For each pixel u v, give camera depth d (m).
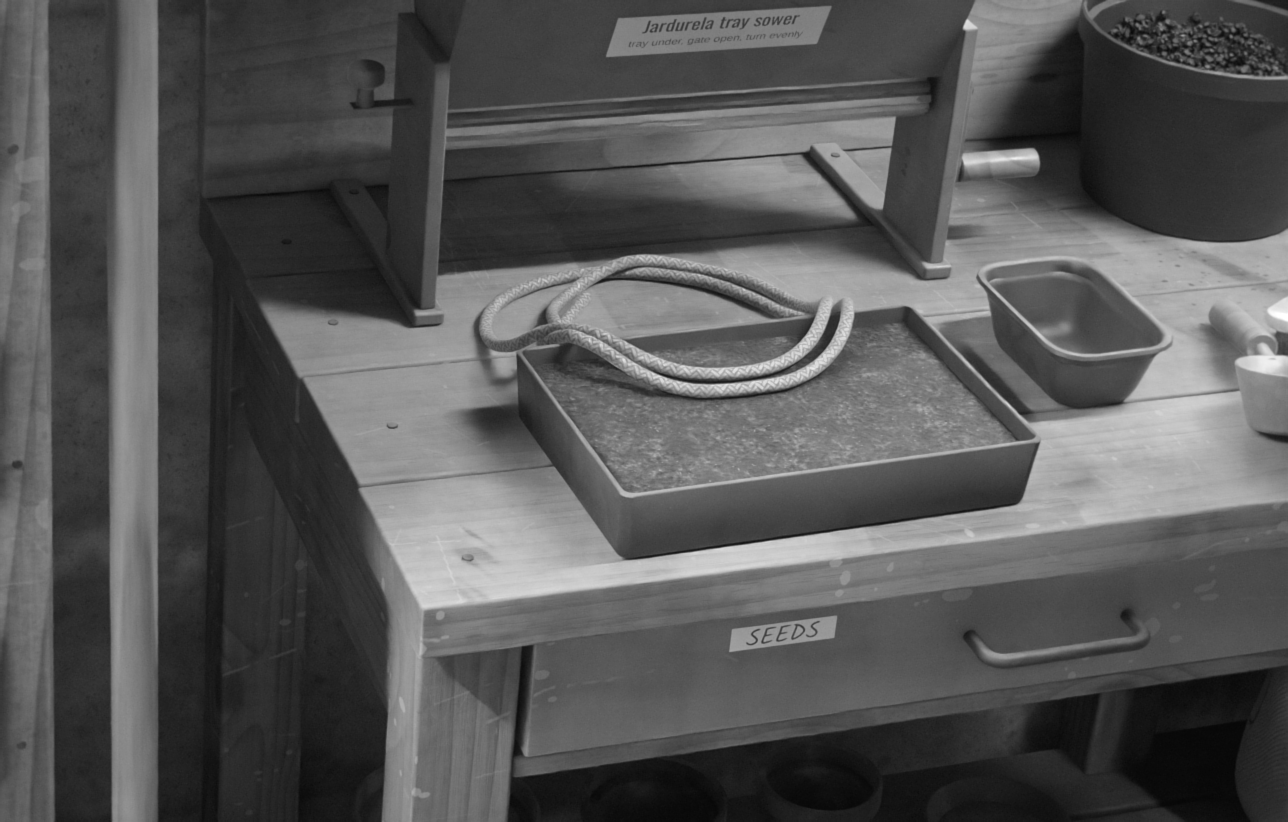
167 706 2.634
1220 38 2.524
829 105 2.296
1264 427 2.179
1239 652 2.223
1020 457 2.063
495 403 2.146
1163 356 2.295
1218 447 2.182
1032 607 2.131
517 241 2.364
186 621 2.597
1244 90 2.381
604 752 2.072
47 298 1.747
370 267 2.309
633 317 2.274
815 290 2.337
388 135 2.403
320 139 2.384
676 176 2.490
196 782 2.685
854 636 2.088
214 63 2.322
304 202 2.390
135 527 1.852
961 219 2.467
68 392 2.449
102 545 2.531
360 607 2.144
